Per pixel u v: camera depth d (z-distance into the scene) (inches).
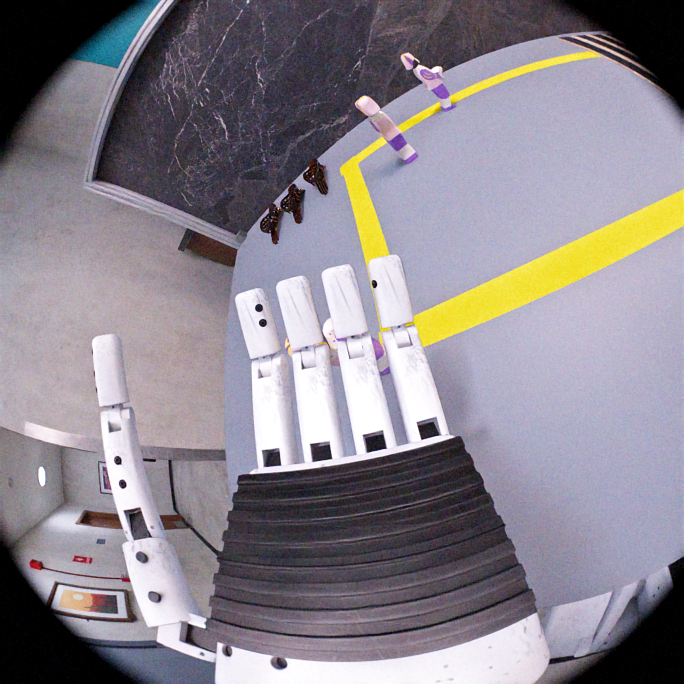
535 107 6.42
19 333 11.98
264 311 3.94
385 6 5.49
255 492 2.43
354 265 12.61
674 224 2.41
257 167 19.40
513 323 7.02
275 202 23.44
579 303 5.52
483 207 8.34
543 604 3.07
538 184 6.70
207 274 46.86
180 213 21.05
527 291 6.82
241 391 18.18
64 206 19.31
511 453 6.14
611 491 3.45
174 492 149.31
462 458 2.33
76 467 88.74
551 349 6.01
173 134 12.87
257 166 19.29
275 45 8.30
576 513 4.02
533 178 6.84
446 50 9.13
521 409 6.30
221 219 24.16
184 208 21.03
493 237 7.92
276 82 11.69
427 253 9.81
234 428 18.02
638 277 3.95
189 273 43.24
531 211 6.91
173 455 29.56
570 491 4.45
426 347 9.03
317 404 3.64
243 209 23.77
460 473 2.22
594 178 4.90
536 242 6.74
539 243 6.66
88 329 23.84
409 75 12.07
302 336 3.96
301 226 17.65
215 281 48.06
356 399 3.60
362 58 10.54
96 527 57.02
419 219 10.43
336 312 3.90
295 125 16.10
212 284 47.21
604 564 2.39
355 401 3.59
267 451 3.58
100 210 27.14
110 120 7.68
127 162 12.84
